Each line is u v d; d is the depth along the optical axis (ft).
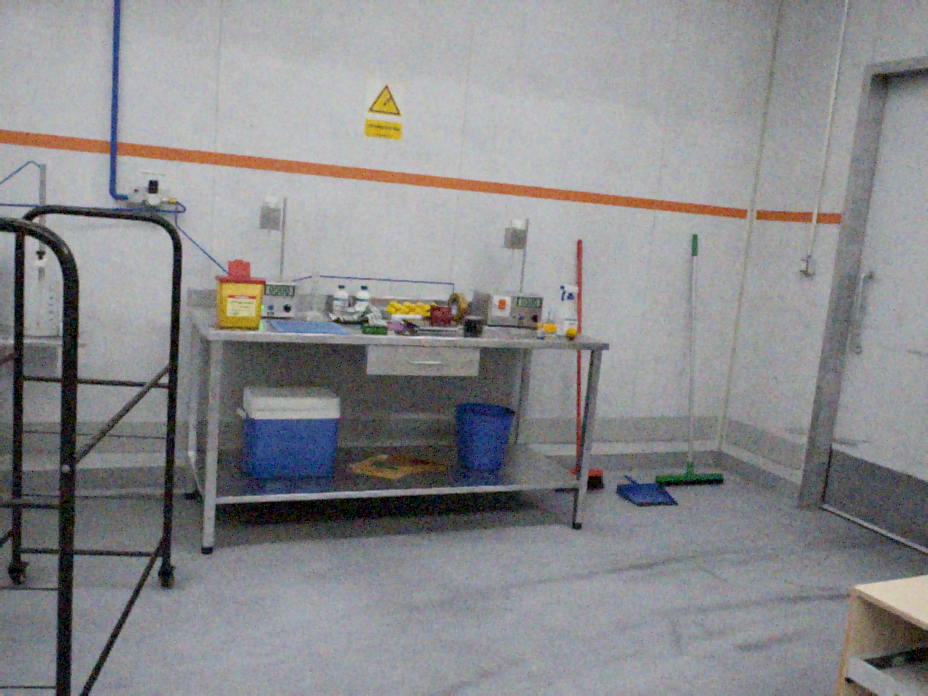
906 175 13.846
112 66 11.818
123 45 11.945
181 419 13.117
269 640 9.035
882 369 14.188
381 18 13.210
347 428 14.123
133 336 12.651
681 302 16.217
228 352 13.209
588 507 14.238
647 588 11.210
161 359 12.856
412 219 13.950
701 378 16.702
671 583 11.440
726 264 16.458
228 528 11.970
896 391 13.937
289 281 12.337
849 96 14.428
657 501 14.835
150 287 12.623
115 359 12.612
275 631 9.235
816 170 15.049
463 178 14.158
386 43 13.305
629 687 8.741
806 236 15.227
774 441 15.801
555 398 15.542
